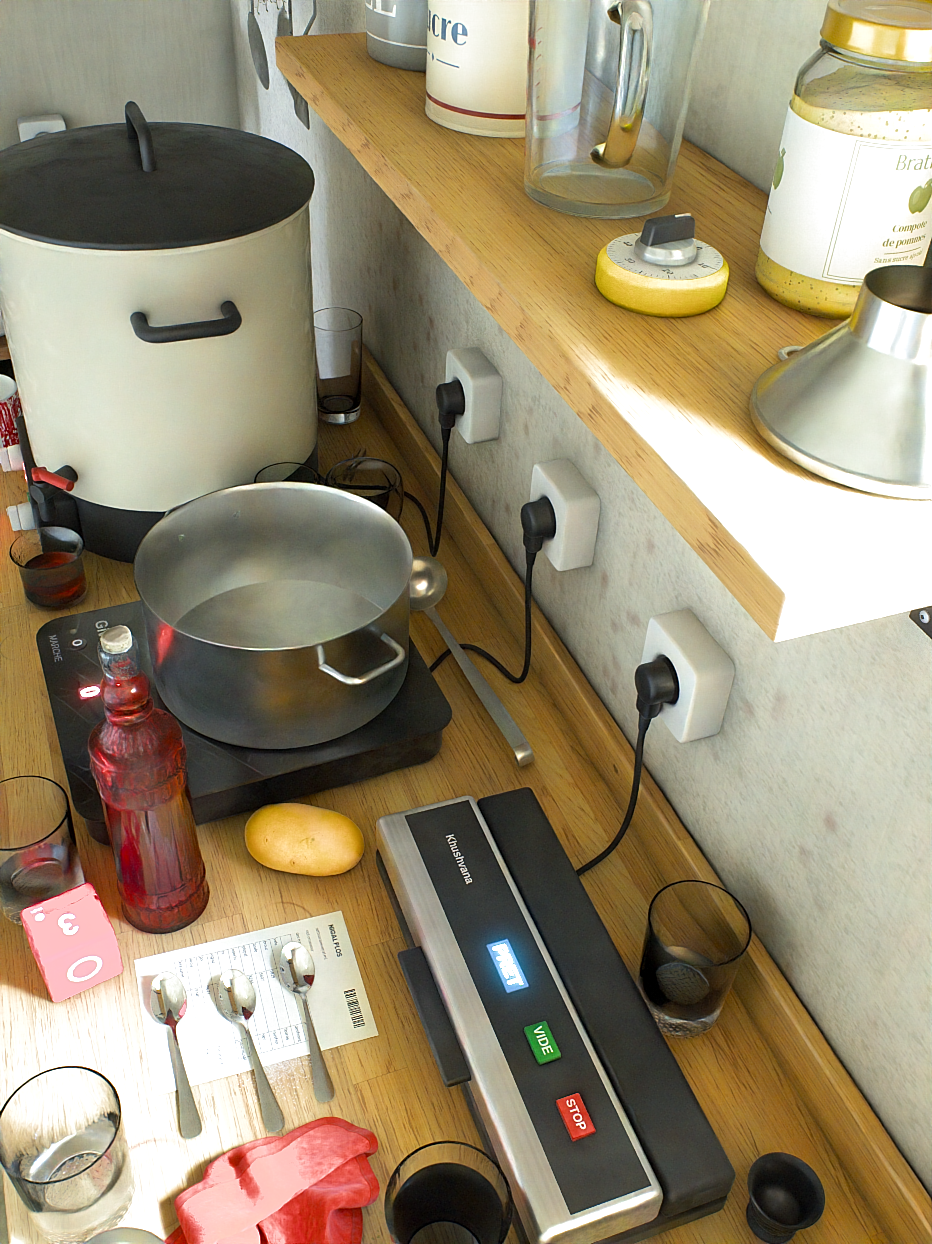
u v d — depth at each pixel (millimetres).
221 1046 940
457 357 1290
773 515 481
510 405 1257
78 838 1093
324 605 1260
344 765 1122
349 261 1733
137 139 1270
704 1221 855
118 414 1249
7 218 1151
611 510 1078
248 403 1288
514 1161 810
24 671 1259
